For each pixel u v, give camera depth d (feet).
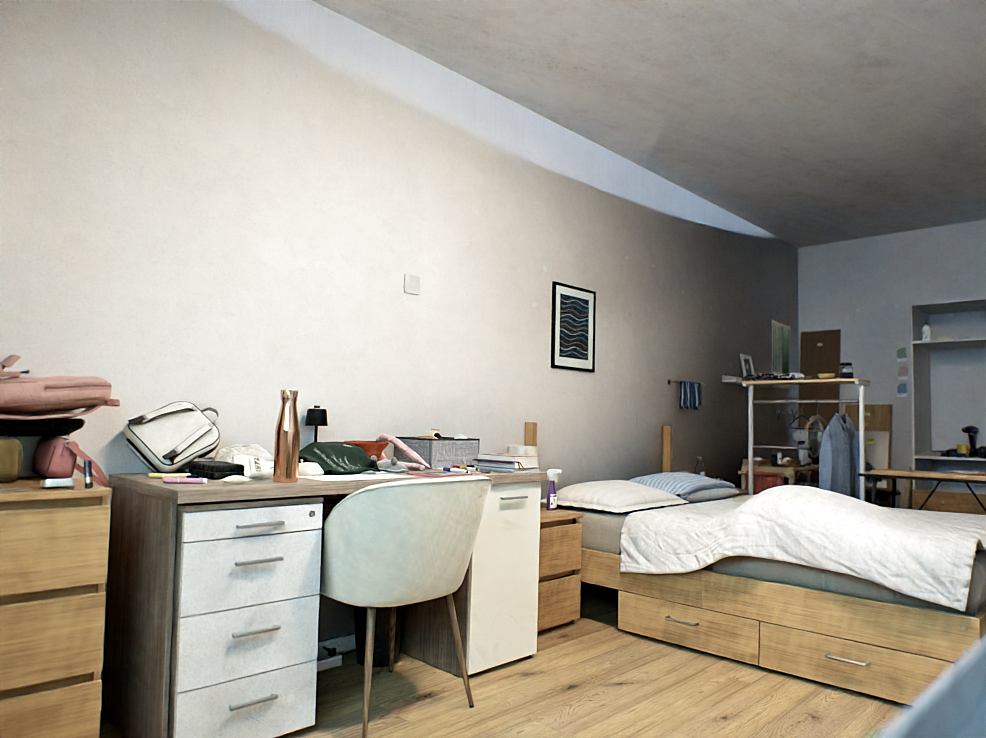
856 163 14.793
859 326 20.449
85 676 5.866
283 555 6.806
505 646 9.003
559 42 10.422
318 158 9.499
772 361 20.176
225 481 6.665
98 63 7.519
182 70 8.186
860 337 20.409
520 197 12.467
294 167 9.230
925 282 19.276
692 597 9.811
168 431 7.582
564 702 7.936
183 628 6.087
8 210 6.882
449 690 8.212
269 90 8.996
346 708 7.609
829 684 8.623
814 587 8.752
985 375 18.118
